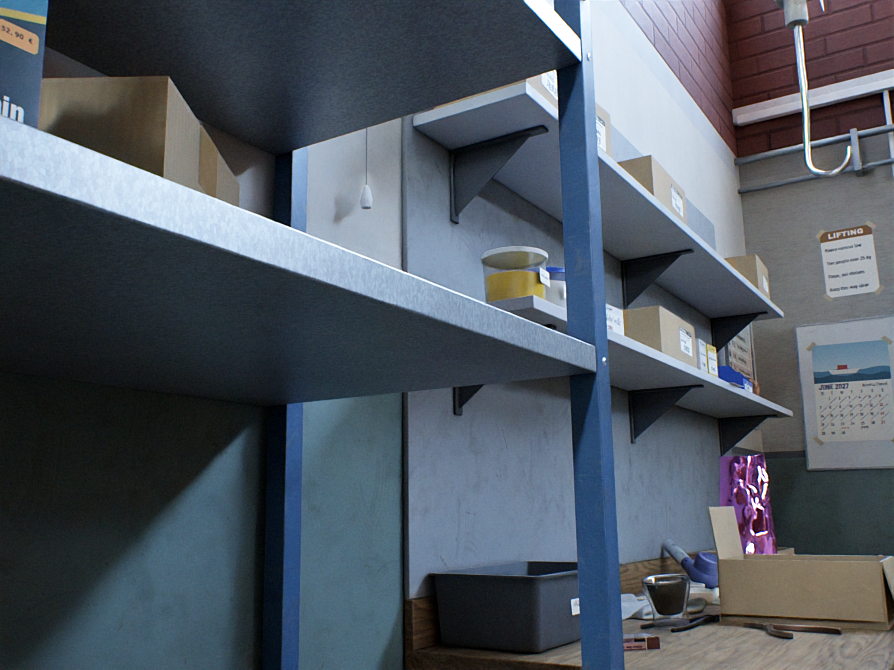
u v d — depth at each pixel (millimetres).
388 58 995
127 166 435
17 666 864
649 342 2009
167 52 976
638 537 2351
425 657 1387
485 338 743
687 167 3291
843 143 3845
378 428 1424
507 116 1564
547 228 2071
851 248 3758
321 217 1360
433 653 1381
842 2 3944
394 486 1443
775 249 3932
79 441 952
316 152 1369
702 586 2199
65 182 404
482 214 1796
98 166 420
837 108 3883
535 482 1861
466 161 1692
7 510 874
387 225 1515
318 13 904
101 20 911
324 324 678
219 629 1089
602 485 916
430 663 1380
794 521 3709
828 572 1623
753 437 3703
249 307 619
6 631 859
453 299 695
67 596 919
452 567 1542
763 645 1406
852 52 3886
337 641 1277
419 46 970
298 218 1243
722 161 3810
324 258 561
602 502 913
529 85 1491
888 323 3625
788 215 3925
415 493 1470
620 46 2760
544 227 2057
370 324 681
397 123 1581
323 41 957
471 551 1603
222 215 487
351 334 718
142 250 482
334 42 960
